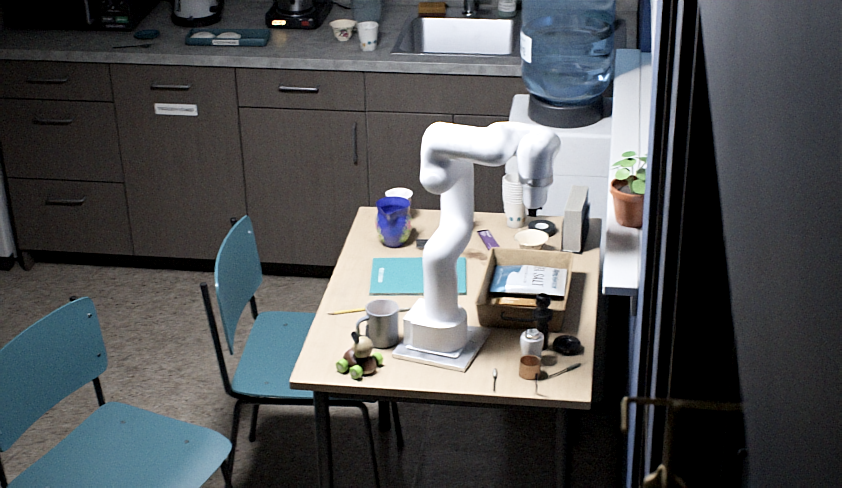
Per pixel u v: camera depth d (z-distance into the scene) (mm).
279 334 3951
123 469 3415
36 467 3418
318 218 4943
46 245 5174
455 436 4262
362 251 3784
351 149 4795
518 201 3828
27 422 3378
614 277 2955
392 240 3770
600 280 4166
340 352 3331
